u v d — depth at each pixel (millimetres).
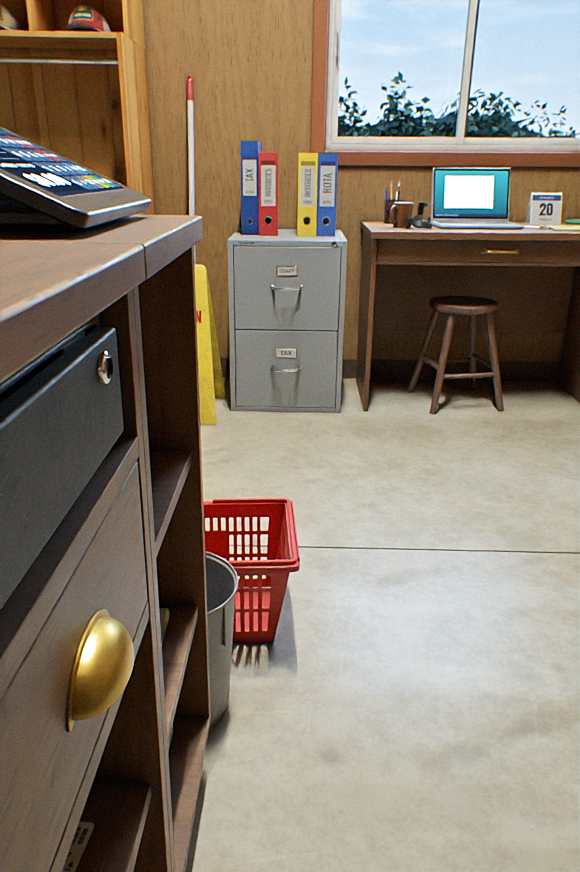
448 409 3032
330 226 2869
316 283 2776
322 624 1598
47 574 402
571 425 2858
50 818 410
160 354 941
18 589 388
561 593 1727
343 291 2785
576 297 3188
